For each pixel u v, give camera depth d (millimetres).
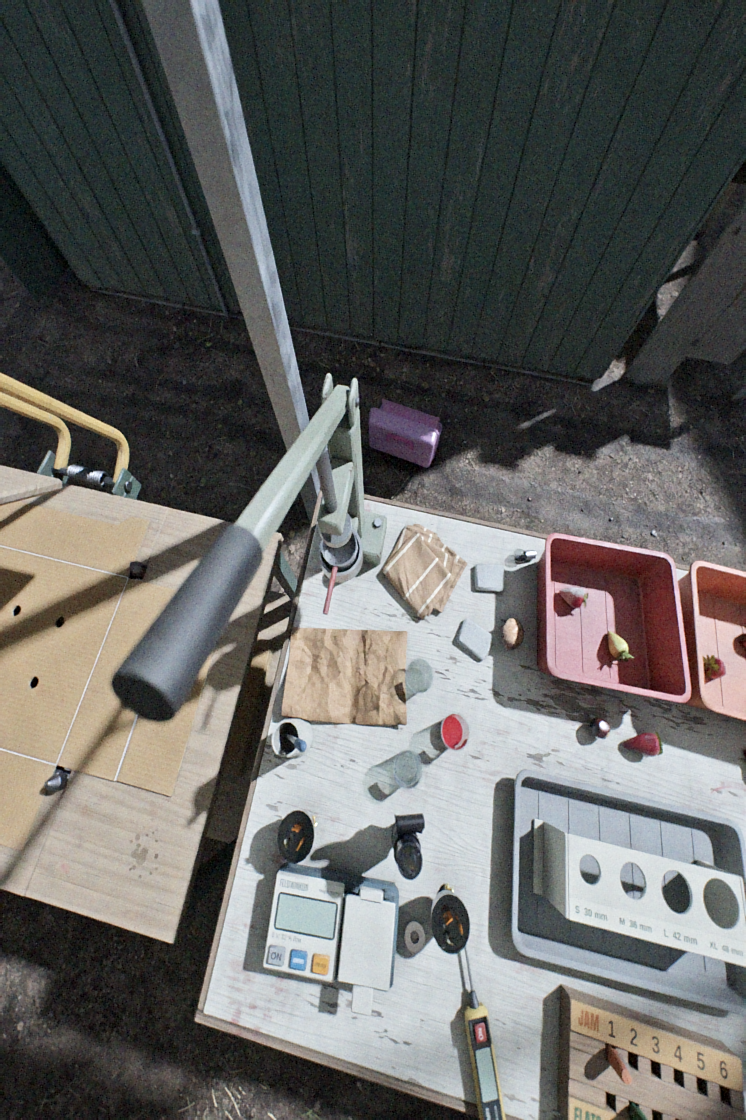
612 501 1740
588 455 1818
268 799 599
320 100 1261
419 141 1292
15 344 2028
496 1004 522
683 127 1131
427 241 1547
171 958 1214
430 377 1965
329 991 525
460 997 524
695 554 1660
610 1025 492
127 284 2051
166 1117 1100
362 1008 480
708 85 1056
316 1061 503
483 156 1289
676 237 1355
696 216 1295
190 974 1202
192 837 685
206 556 192
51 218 1827
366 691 639
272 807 595
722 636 679
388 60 1150
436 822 590
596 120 1160
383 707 626
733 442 1845
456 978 530
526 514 1717
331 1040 509
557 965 535
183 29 291
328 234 1609
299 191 1498
